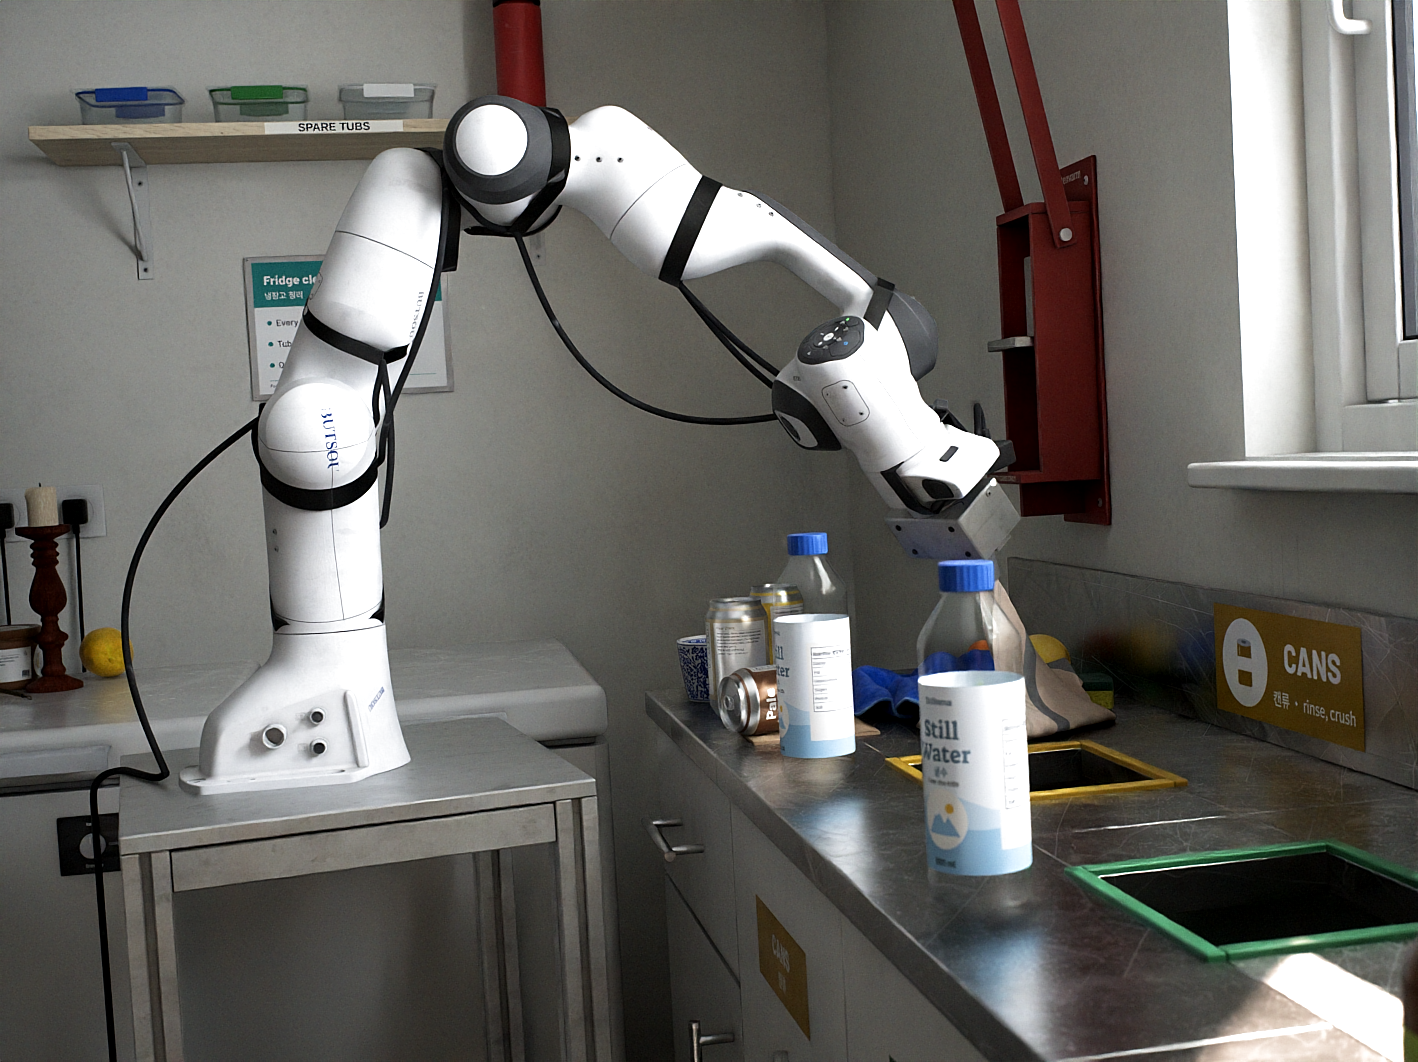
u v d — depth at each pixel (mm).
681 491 2771
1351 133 1456
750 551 2798
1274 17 1486
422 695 2039
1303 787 1278
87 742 1929
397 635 2693
